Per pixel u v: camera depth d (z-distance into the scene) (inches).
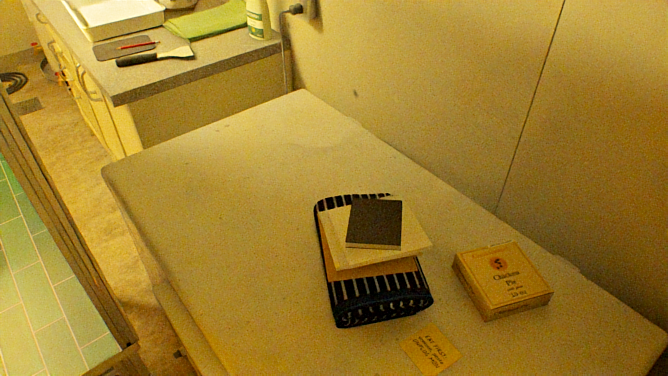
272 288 33.23
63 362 32.13
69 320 34.75
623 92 30.17
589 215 36.27
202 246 36.27
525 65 35.23
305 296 32.71
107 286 28.94
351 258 29.94
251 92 61.53
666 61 27.30
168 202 40.11
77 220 85.01
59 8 70.43
